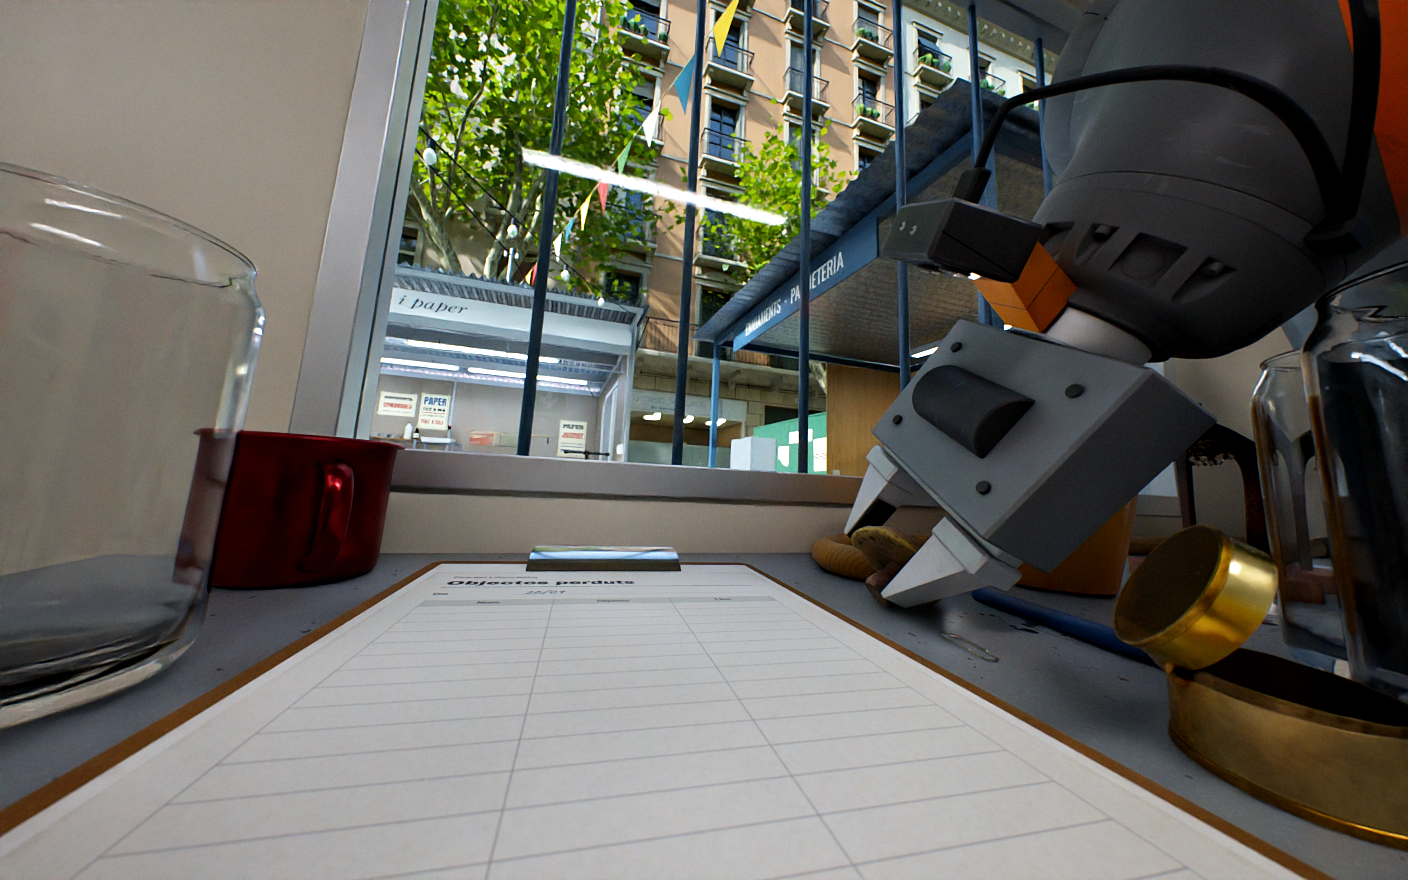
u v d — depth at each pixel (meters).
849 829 0.078
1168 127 0.160
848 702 0.124
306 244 0.338
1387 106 0.130
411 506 0.338
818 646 0.167
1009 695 0.145
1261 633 0.232
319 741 0.095
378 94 0.362
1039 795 0.089
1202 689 0.111
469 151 8.645
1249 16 0.146
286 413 0.321
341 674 0.125
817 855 0.072
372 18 0.368
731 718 0.113
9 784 0.085
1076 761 0.102
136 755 0.088
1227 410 0.708
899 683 0.138
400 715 0.106
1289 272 0.149
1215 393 0.704
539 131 9.817
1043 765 0.099
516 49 7.715
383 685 0.120
